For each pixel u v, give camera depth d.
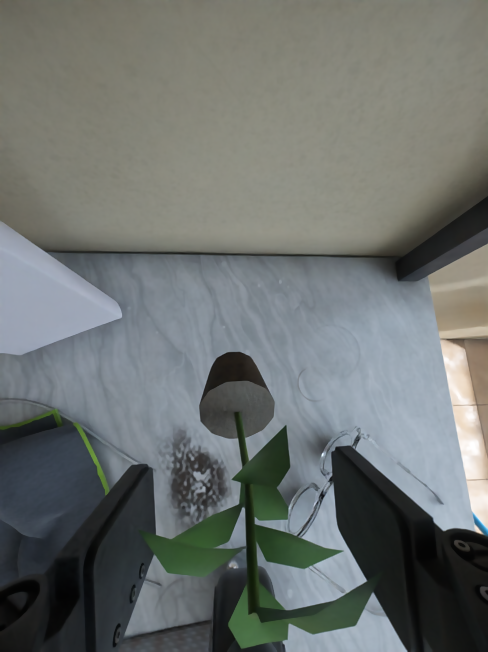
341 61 0.138
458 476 0.293
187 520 0.268
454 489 0.290
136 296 0.319
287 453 0.094
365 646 0.253
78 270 0.323
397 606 0.056
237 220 0.273
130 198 0.238
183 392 0.297
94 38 0.127
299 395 0.303
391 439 0.298
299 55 0.135
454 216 0.271
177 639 0.244
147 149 0.188
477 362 1.102
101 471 0.265
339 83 0.148
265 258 0.341
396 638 0.256
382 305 0.335
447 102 0.159
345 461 0.080
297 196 0.238
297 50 0.133
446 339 1.118
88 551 0.051
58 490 0.243
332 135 0.179
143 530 0.076
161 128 0.173
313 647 0.250
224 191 0.231
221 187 0.226
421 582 0.050
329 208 0.256
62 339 0.302
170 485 0.275
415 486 0.288
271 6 0.117
